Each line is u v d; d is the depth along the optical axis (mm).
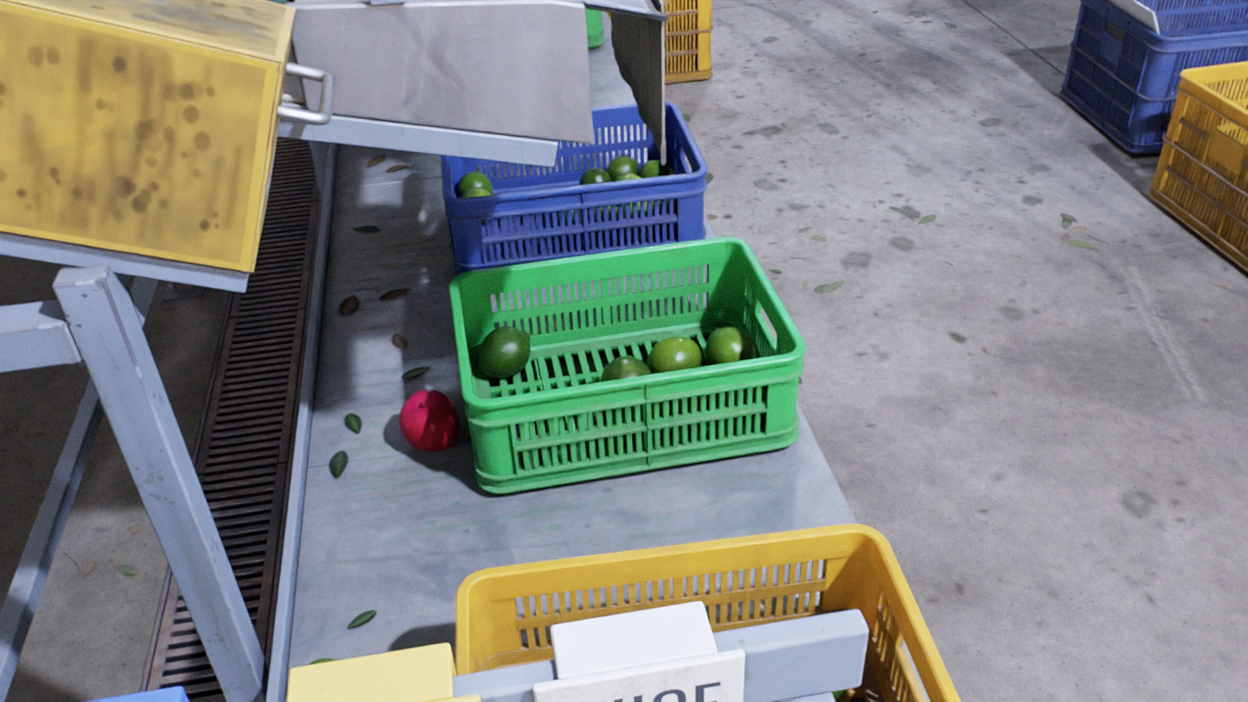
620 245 1734
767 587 1086
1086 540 1672
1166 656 1492
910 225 2475
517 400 1241
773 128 2926
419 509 1321
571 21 914
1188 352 2046
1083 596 1583
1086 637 1524
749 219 2529
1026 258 2339
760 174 2711
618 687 328
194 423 1999
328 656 1146
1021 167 2682
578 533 1277
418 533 1288
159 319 2289
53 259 828
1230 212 2266
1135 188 2571
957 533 1695
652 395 1281
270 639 1584
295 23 876
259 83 770
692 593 1078
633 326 1567
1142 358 2037
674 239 1748
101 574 1701
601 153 2101
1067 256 2339
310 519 1315
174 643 1588
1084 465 1808
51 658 1571
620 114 1905
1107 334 2103
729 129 2933
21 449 1959
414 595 1210
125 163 787
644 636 337
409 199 1980
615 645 335
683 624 340
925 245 2401
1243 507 1715
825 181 2666
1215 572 1610
